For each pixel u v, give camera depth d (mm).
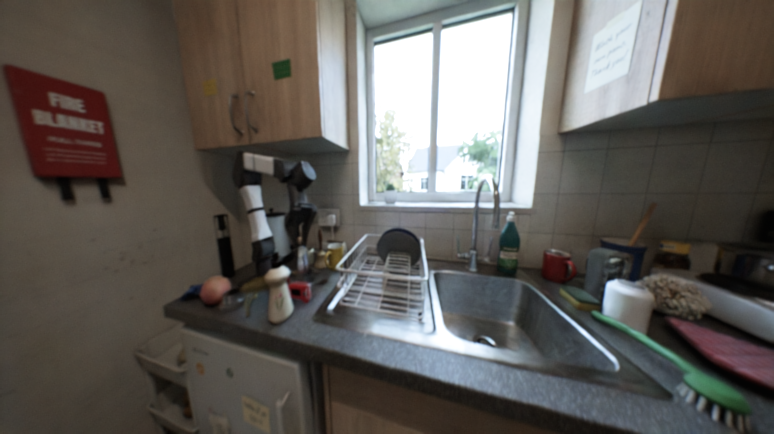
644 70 450
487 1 854
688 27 397
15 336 562
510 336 661
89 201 685
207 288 567
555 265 671
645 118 552
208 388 604
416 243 655
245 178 694
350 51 902
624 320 458
